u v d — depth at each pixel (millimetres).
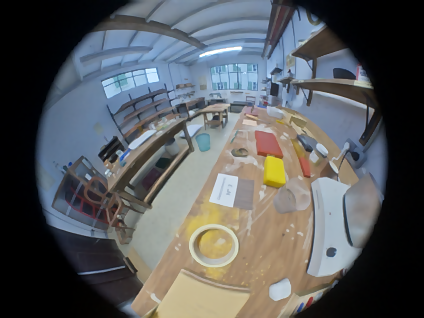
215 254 94
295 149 251
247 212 151
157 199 1047
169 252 92
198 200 187
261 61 1330
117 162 667
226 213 158
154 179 1115
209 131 2323
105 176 1014
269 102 893
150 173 1214
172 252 93
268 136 312
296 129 370
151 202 1006
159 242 582
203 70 2466
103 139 874
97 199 418
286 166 212
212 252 98
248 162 250
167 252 91
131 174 644
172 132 1107
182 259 83
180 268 65
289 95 638
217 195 188
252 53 1186
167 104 2503
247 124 443
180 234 128
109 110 777
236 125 450
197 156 1628
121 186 522
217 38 625
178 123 1114
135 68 767
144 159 789
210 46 1048
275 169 177
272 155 240
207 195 194
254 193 179
